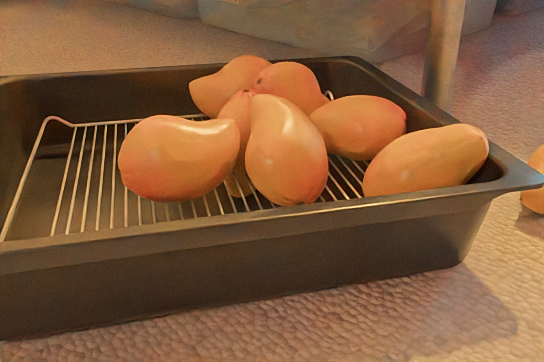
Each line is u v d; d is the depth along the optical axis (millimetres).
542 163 490
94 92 612
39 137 582
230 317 386
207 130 447
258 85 539
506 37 1125
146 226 315
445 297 399
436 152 396
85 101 614
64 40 1214
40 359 355
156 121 439
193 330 376
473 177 430
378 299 399
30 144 608
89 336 373
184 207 512
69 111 613
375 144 502
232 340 366
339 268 386
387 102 522
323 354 352
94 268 329
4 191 513
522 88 826
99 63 1026
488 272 424
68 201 521
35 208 508
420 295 402
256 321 382
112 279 338
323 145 457
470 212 386
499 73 899
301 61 662
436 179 399
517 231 475
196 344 364
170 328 378
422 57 1002
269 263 365
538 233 471
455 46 601
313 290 411
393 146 419
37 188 544
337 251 375
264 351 356
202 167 437
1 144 534
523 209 508
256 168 429
